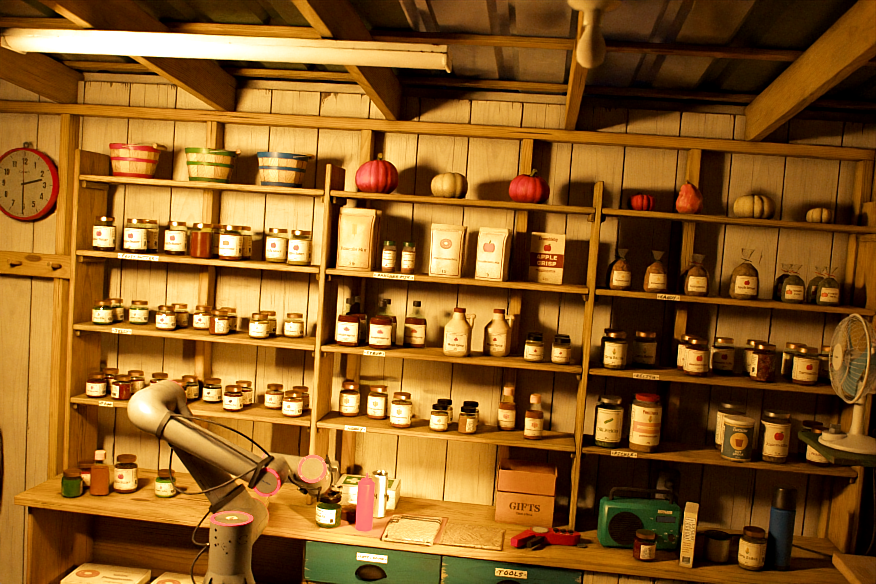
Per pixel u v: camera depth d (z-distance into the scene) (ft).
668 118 10.285
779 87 8.758
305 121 10.532
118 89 11.041
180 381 10.299
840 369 8.306
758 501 10.438
